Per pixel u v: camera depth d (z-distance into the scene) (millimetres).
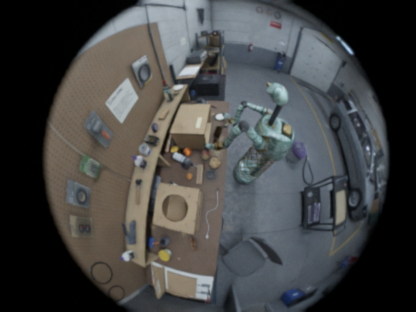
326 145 2066
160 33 487
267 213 1576
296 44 2007
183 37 908
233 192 1739
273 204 1628
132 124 641
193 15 737
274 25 1557
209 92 1426
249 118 2330
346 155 1640
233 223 1545
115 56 241
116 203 500
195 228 628
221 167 997
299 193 1661
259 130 776
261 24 1738
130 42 270
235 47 3170
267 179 1801
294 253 1193
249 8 1037
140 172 705
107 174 444
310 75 3133
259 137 682
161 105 977
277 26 1547
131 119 618
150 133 838
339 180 797
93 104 261
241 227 1513
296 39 1751
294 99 2753
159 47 590
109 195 446
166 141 1119
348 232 922
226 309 610
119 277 222
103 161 411
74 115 152
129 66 405
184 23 707
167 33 575
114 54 223
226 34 2573
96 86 232
